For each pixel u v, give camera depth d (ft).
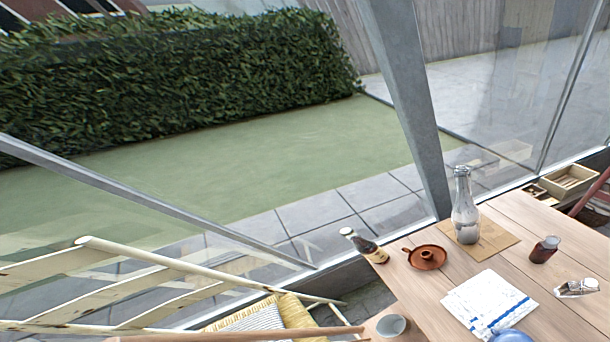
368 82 13.345
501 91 11.320
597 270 1.732
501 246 1.909
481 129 8.562
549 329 1.460
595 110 9.284
